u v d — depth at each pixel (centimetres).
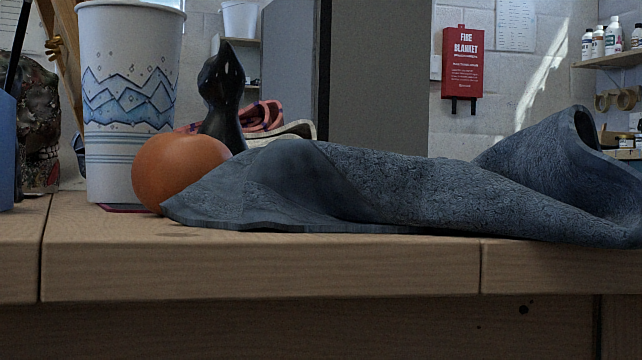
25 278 31.3
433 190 39.3
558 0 405.8
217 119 55.2
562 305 44.0
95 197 65.1
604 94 398.7
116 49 63.6
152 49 64.4
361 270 35.4
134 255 32.5
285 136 70.3
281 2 167.2
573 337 44.2
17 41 54.1
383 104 144.8
